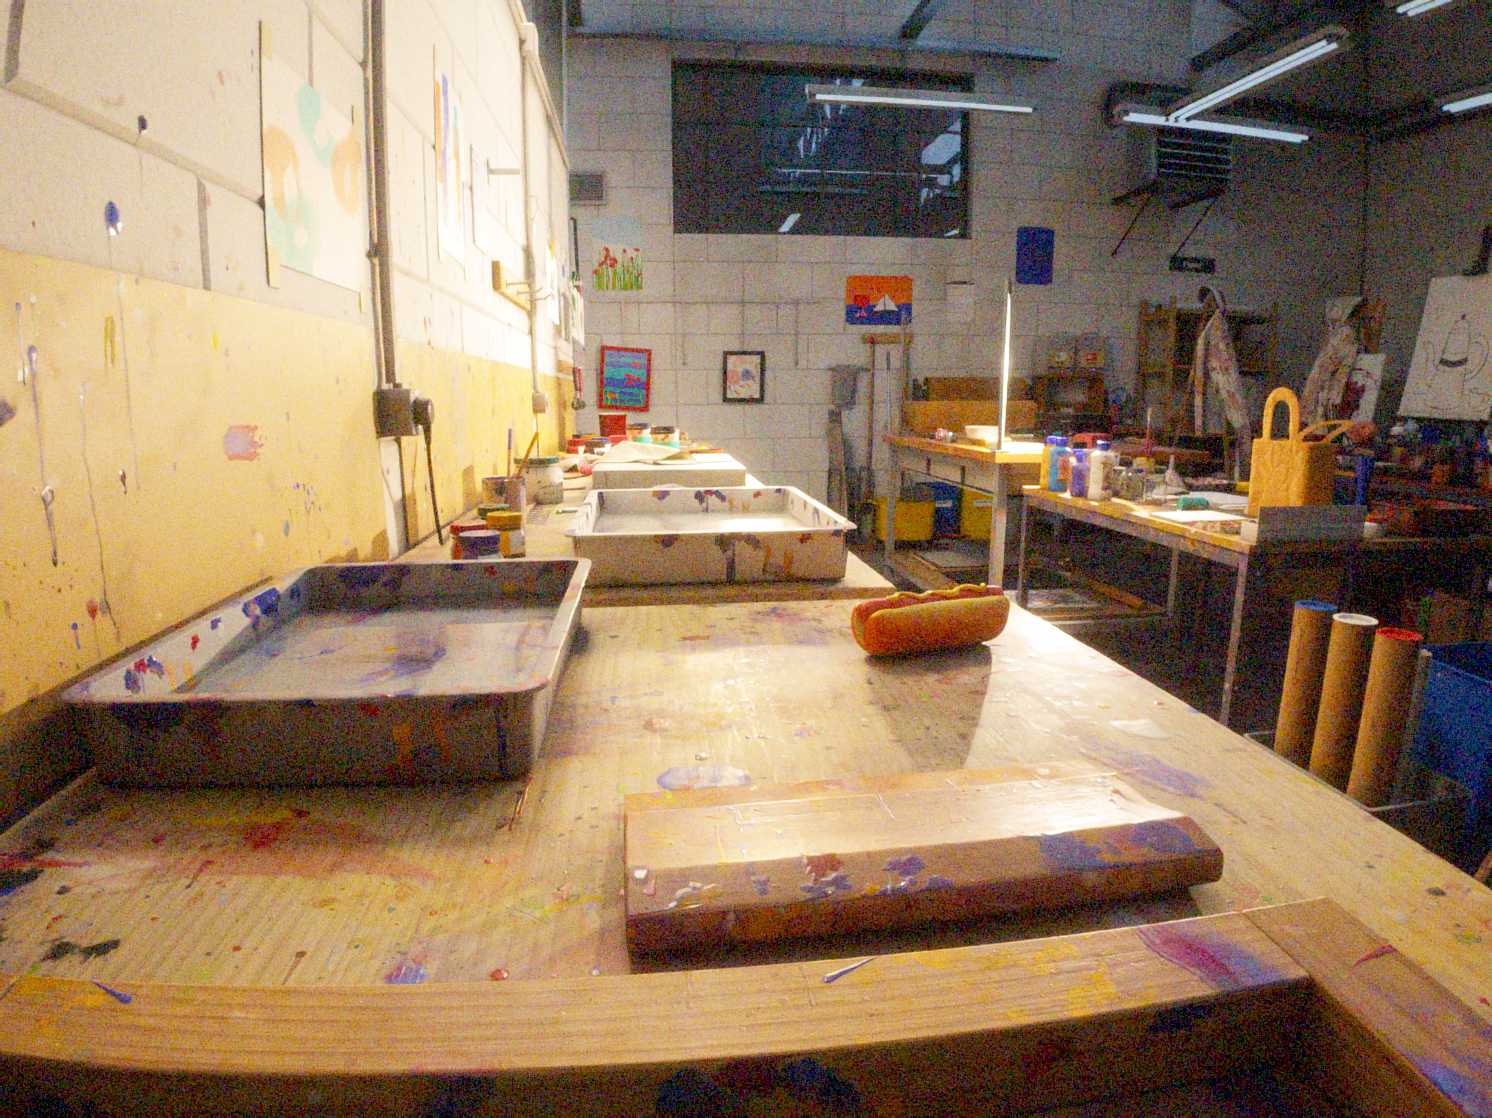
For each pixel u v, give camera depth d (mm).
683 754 506
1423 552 1873
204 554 637
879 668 663
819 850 349
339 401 944
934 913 325
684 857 348
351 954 317
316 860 385
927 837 361
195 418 625
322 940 325
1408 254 5839
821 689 616
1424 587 3720
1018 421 4355
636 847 364
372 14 1015
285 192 792
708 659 688
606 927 339
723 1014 237
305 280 855
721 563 956
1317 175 6114
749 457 6102
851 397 5998
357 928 334
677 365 5912
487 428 1831
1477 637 1945
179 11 572
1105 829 359
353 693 442
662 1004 241
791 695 604
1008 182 5892
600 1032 229
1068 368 5985
